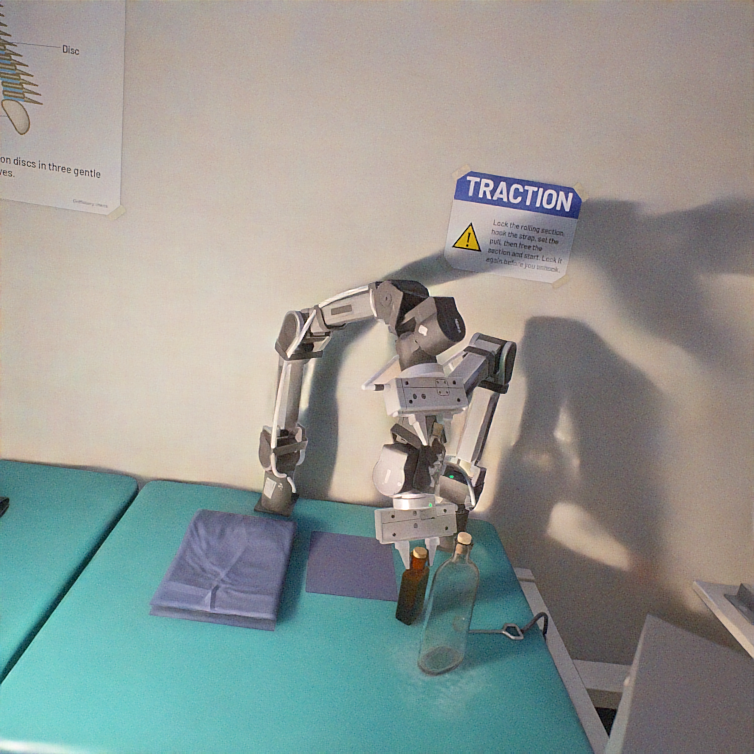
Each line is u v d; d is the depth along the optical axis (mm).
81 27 1149
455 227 1271
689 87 1215
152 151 1216
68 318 1302
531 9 1168
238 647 878
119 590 957
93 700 755
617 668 1122
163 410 1365
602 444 1421
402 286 903
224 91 1190
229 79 1185
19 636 846
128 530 1121
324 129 1215
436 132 1223
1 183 1220
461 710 829
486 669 913
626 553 1504
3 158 1207
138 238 1261
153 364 1335
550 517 1470
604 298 1327
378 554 1162
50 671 788
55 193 1228
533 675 918
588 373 1372
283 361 1180
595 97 1215
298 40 1170
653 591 1537
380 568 1119
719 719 351
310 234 1270
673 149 1247
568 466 1434
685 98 1221
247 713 772
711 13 1180
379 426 1391
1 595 906
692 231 1293
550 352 1356
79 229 1252
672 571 1522
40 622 896
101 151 1209
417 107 1209
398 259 1290
